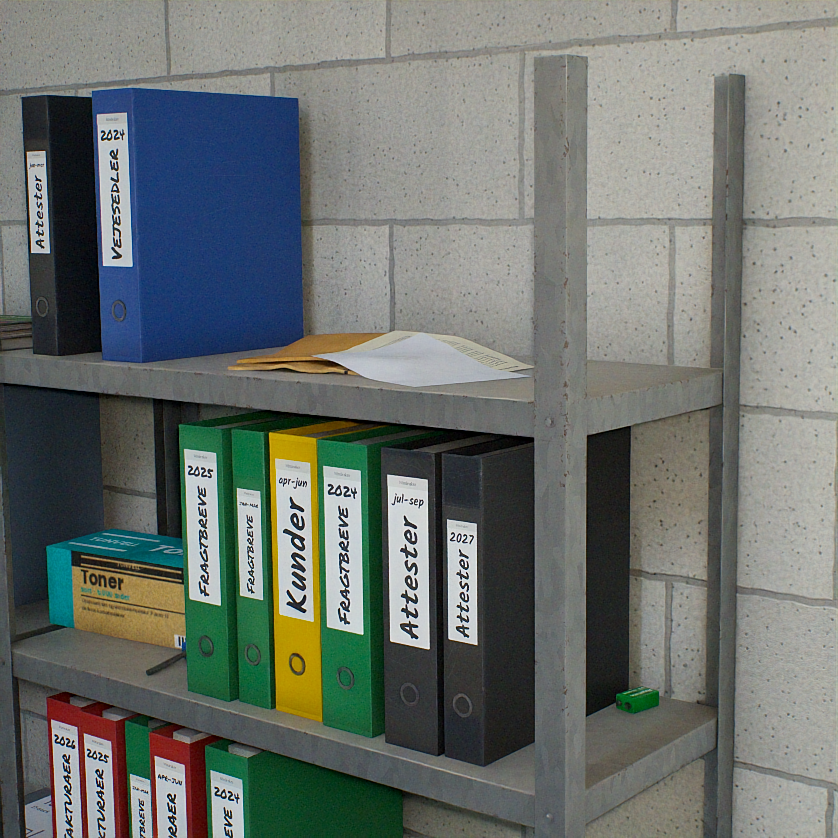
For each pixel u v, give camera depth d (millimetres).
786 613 1672
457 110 1867
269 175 1949
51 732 2004
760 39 1613
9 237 2437
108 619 2041
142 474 2304
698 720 1689
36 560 2221
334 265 2019
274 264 1968
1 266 2458
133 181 1778
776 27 1601
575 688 1458
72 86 2301
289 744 1687
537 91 1387
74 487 2264
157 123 1797
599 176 1754
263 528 1714
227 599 1754
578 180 1394
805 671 1666
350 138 1977
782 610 1674
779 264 1630
